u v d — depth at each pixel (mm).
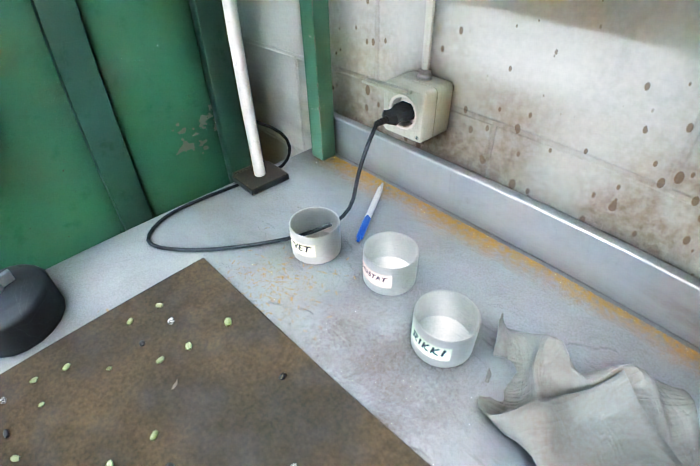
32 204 570
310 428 348
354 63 622
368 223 558
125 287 484
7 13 441
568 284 472
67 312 454
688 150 347
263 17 737
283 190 637
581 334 417
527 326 428
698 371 372
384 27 547
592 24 360
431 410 361
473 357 401
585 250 449
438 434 344
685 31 305
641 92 356
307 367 394
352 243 537
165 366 397
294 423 352
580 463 304
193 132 701
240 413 359
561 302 451
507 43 433
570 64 394
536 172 481
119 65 568
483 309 448
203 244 543
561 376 348
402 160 605
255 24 767
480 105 495
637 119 370
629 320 427
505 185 522
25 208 565
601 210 440
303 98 764
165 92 635
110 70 562
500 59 448
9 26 449
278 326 437
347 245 534
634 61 348
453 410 360
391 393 375
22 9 450
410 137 530
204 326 435
